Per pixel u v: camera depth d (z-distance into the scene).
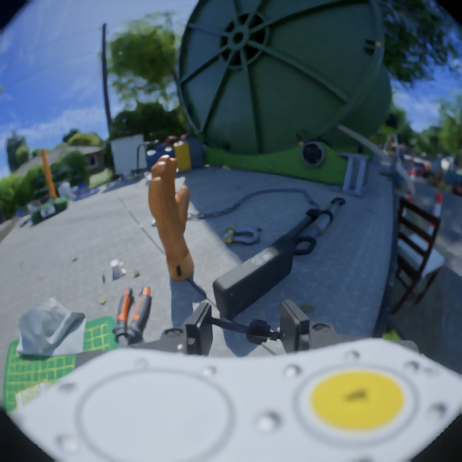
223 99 1.534
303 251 0.407
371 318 0.236
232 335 0.260
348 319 0.250
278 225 0.601
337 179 0.972
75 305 0.288
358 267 0.367
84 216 0.840
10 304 0.209
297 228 0.515
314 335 0.061
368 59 0.559
